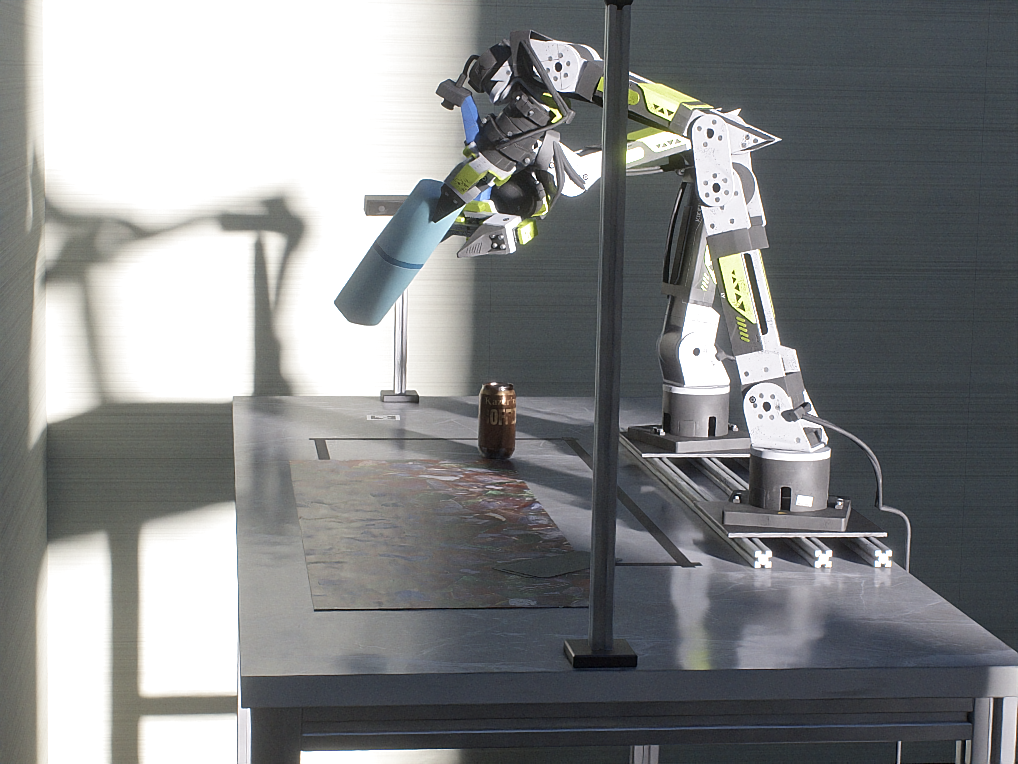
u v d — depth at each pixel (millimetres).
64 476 4018
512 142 2663
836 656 2098
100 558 4047
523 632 2161
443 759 4184
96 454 4019
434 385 4082
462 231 2939
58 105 3925
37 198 3783
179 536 4060
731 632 2180
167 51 3936
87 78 3925
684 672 2039
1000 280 4194
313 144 3992
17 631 3441
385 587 2331
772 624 2215
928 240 4165
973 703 2091
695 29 4052
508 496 2847
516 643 2119
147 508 4045
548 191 3010
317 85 3978
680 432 3106
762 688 2050
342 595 2292
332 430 3345
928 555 4252
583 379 4117
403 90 3999
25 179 3551
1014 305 4204
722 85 4073
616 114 1993
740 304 2592
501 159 2716
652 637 2153
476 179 2663
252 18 3947
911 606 2305
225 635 4097
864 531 2552
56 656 4062
